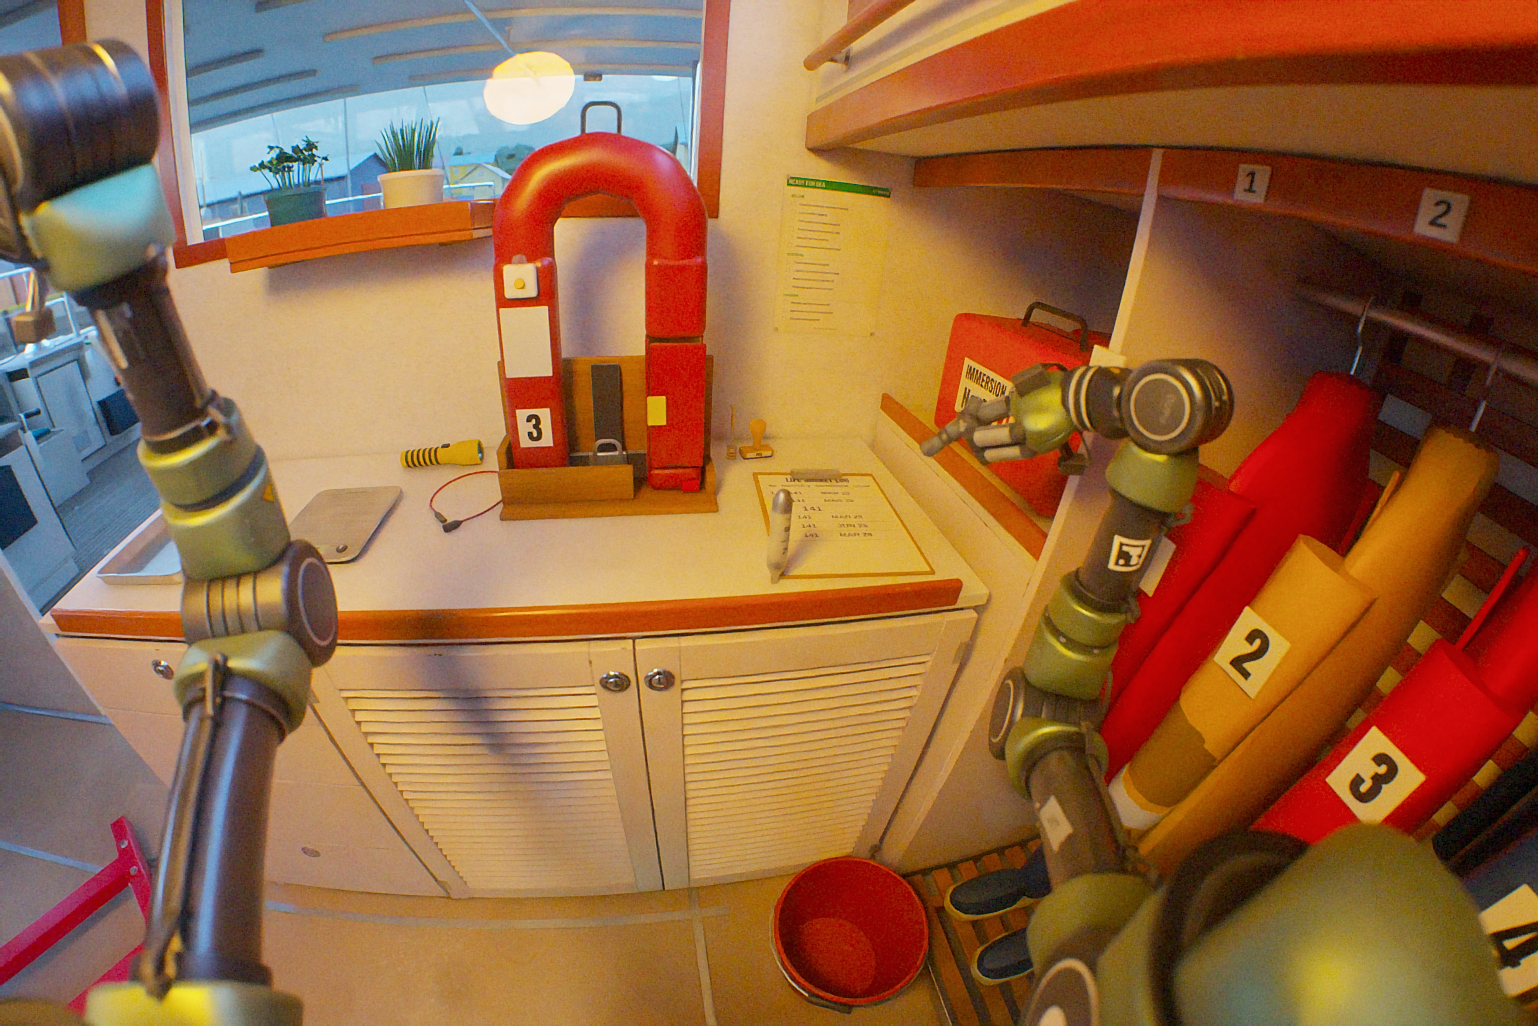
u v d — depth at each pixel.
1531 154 0.103
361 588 0.635
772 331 1.023
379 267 0.814
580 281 0.909
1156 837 0.557
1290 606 0.375
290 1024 0.149
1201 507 0.487
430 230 0.688
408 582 0.656
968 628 0.757
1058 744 0.416
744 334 1.017
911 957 0.827
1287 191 0.287
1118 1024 0.128
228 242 0.604
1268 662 0.383
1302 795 0.334
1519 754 0.333
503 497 0.810
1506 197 0.135
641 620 0.634
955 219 0.959
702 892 1.111
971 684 0.825
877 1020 0.865
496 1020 0.800
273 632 0.293
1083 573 0.454
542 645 0.647
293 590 0.312
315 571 0.350
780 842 1.015
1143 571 0.419
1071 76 0.274
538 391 0.755
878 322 1.048
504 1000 0.839
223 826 0.195
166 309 0.198
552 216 0.647
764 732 0.803
